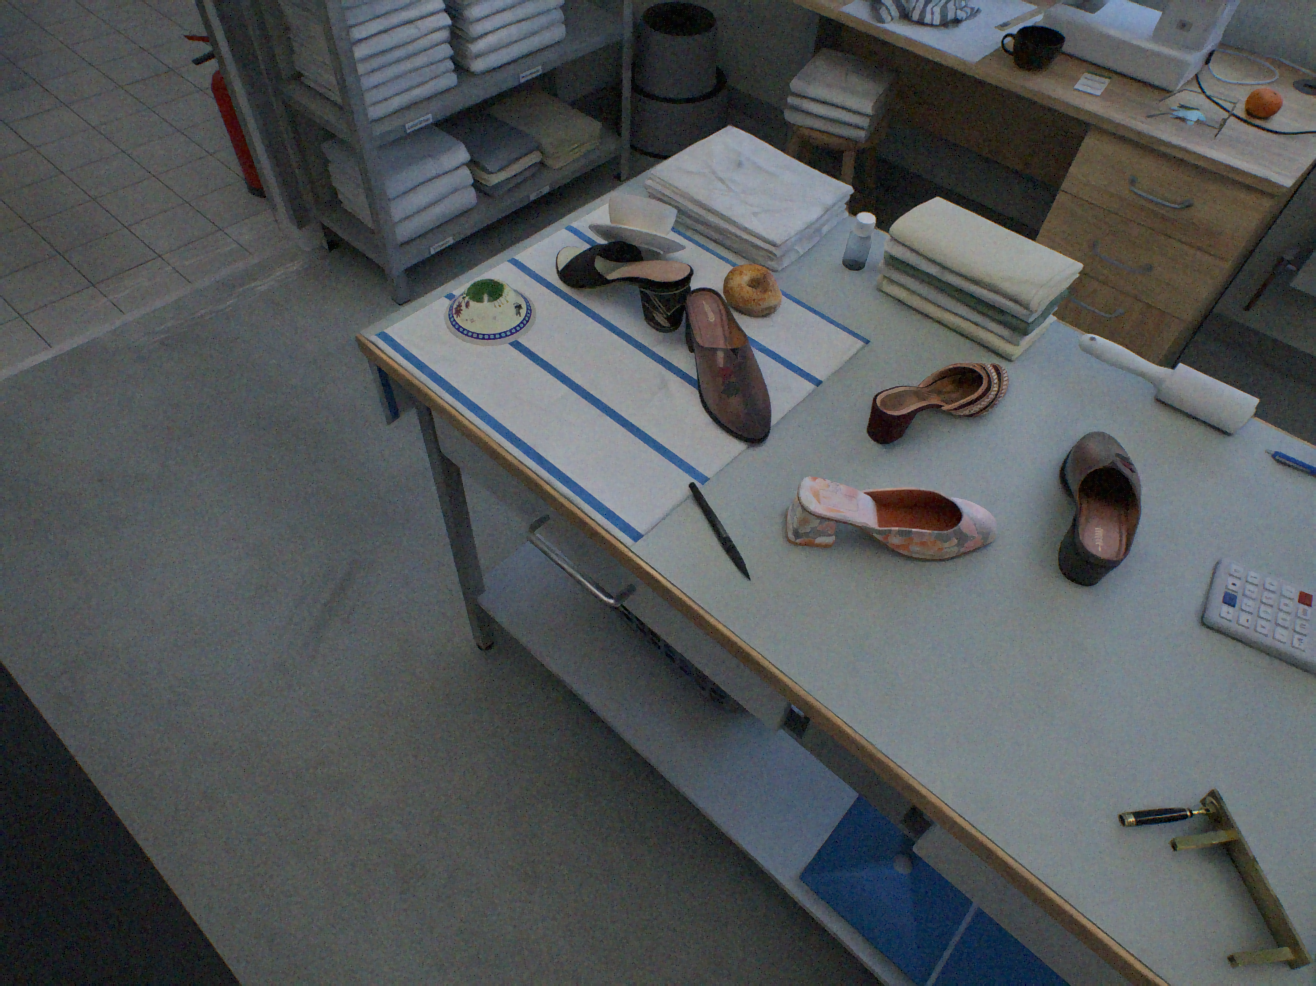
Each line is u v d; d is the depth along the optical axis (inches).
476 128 107.49
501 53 95.22
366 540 80.85
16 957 58.97
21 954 59.03
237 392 91.90
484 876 63.07
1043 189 107.57
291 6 84.56
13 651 72.64
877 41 103.02
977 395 43.73
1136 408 45.72
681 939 61.06
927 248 47.00
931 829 35.80
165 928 60.22
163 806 65.33
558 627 66.27
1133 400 46.09
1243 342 101.74
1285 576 39.40
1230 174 72.58
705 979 59.62
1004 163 100.74
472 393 44.37
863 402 45.20
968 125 101.13
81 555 78.63
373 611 76.21
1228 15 76.48
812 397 45.28
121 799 65.56
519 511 47.66
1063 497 41.73
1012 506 41.25
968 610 37.54
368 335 46.78
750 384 43.08
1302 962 28.69
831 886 55.24
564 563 43.21
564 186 118.50
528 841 64.68
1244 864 30.74
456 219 103.53
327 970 59.10
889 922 54.11
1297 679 36.19
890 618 37.11
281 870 62.85
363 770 67.49
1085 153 80.02
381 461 86.87
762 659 35.64
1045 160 97.39
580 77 125.16
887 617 37.14
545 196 116.83
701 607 37.15
